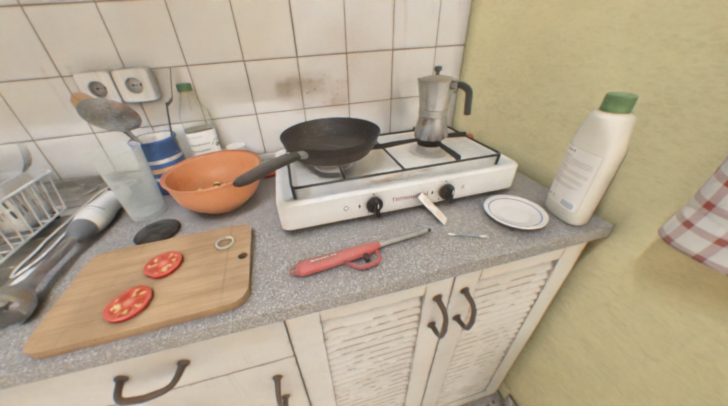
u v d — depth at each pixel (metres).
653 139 0.443
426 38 0.814
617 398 0.570
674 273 0.445
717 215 0.325
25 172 0.580
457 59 0.872
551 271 0.585
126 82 0.660
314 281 0.431
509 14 0.674
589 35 0.509
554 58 0.583
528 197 0.605
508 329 0.695
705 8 0.362
